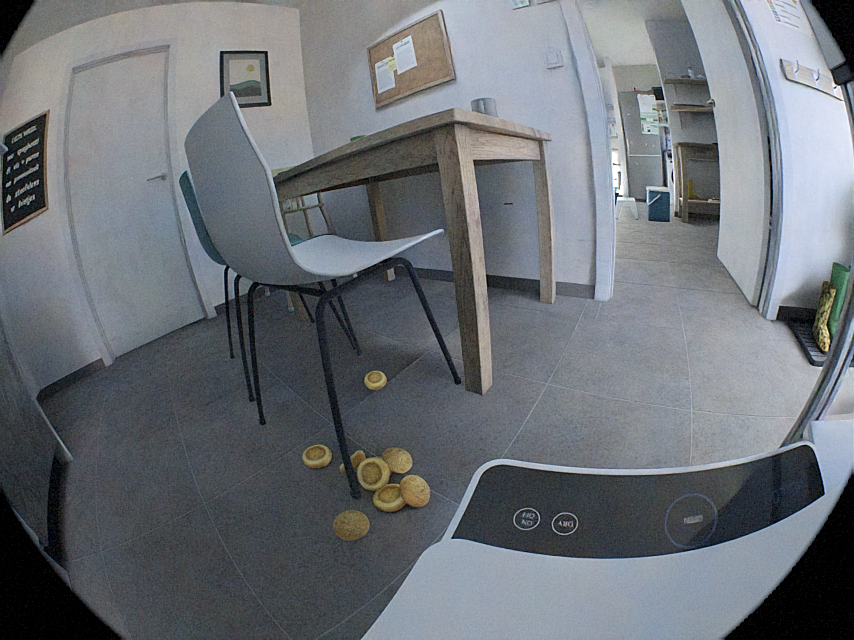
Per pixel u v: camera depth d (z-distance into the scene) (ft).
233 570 0.935
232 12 4.520
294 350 3.954
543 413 2.240
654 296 3.670
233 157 1.224
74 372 2.791
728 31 1.459
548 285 4.104
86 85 2.300
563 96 3.349
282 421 2.534
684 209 7.570
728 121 2.806
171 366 3.641
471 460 1.930
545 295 4.183
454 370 2.790
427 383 2.949
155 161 4.376
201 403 2.770
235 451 2.089
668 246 5.692
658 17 5.653
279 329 4.713
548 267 4.020
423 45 4.283
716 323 2.548
